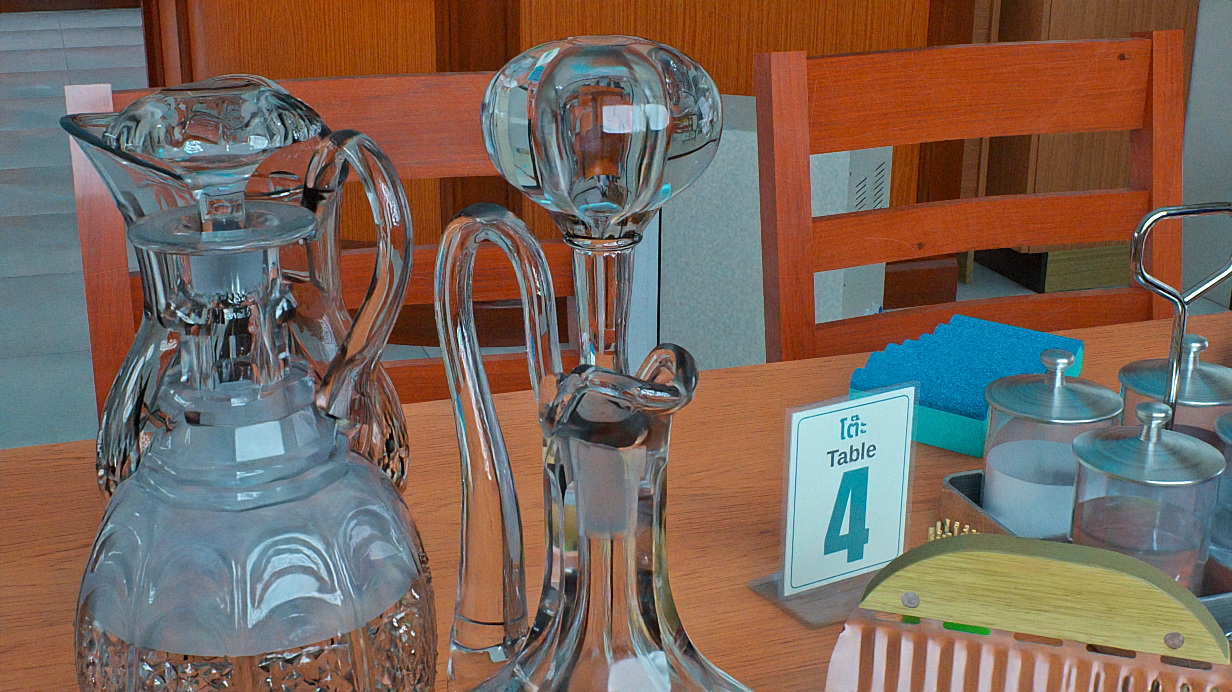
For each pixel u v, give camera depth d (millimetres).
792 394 1029
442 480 901
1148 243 1499
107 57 6919
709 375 1061
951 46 1424
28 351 3380
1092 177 3721
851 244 1405
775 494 885
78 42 7306
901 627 603
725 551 820
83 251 1205
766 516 859
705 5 3328
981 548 577
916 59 1403
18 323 3553
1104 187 3739
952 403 936
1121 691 583
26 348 3398
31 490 887
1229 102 3613
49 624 747
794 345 1385
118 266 1214
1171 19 3656
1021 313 1481
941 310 1451
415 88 1274
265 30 3367
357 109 1269
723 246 2967
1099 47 1454
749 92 3419
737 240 2953
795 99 1353
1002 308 1474
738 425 980
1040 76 1450
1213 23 3637
